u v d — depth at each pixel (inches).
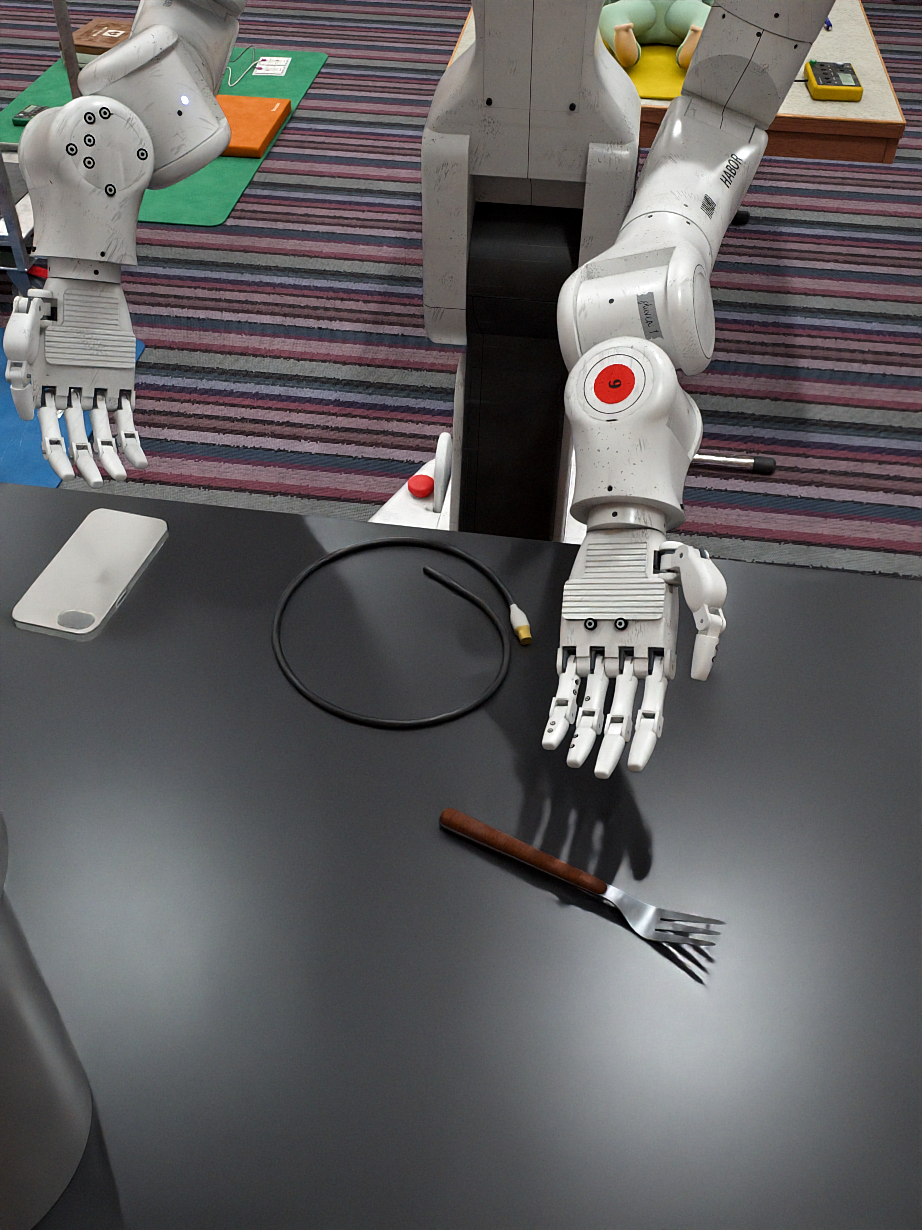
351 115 148.69
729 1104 26.04
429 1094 26.10
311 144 141.83
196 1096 26.00
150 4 42.25
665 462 30.65
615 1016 27.51
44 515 40.70
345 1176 24.80
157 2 42.40
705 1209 24.43
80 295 35.07
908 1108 26.03
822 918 29.51
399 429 98.59
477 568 39.00
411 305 113.80
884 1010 27.72
